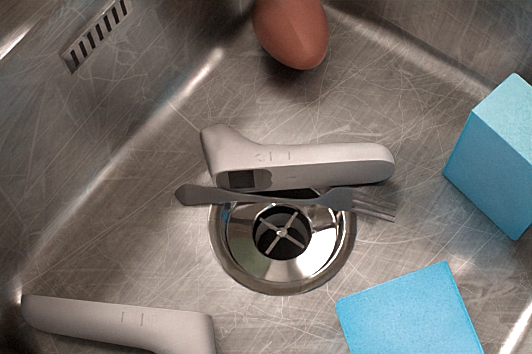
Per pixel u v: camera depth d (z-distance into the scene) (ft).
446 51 1.910
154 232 1.774
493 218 1.761
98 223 1.783
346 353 1.651
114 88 1.683
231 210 1.856
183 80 1.924
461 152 1.681
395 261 1.740
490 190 1.685
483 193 1.722
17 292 1.698
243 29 2.007
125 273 1.731
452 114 1.899
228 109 1.911
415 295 1.490
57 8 1.372
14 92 1.385
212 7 1.874
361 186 1.821
